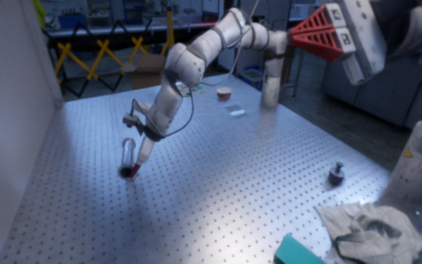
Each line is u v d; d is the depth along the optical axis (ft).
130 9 27.940
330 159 2.625
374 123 9.221
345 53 0.794
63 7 17.371
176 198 2.117
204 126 3.263
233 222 1.898
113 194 2.156
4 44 2.370
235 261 1.622
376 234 1.715
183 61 1.681
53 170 2.443
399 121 8.237
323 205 2.054
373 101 8.944
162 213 1.972
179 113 3.612
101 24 19.911
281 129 3.200
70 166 2.500
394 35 0.861
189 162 2.568
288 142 2.921
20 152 2.253
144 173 2.408
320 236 1.792
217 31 2.058
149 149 1.861
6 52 2.380
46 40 8.990
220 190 2.205
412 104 7.877
